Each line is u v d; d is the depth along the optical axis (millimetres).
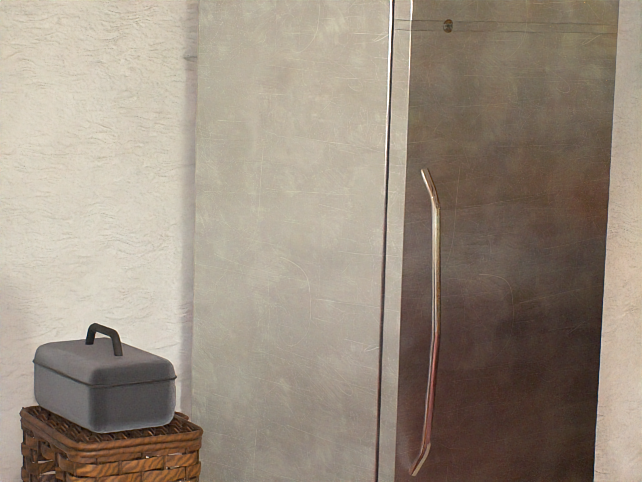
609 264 4173
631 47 4119
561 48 3813
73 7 3972
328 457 3815
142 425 2879
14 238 3944
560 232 3893
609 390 4244
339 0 3672
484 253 3735
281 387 3934
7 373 3981
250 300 4004
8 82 3881
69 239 4045
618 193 4158
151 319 4237
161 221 4217
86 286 4097
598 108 3924
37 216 3976
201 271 4154
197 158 4133
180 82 4199
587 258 3969
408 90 3520
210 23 4051
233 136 4011
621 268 4205
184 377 4327
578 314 3974
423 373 3658
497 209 3744
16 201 3935
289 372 3906
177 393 4319
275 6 3850
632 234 4213
